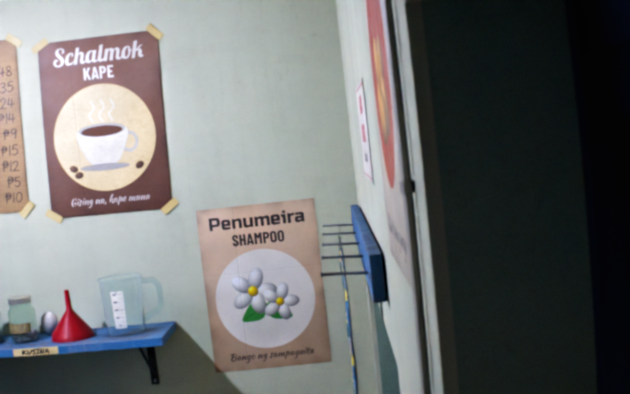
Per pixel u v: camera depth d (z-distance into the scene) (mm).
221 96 2083
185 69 2080
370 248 1156
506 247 540
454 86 535
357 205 1911
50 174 2097
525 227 539
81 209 2100
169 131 2089
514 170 537
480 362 545
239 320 2112
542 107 535
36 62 2084
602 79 571
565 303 542
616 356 598
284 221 2096
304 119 2083
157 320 2116
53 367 2127
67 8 2075
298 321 2110
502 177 538
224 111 2085
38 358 2127
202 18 2073
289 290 2106
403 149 599
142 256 2107
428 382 609
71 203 2100
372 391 2118
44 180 2100
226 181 2094
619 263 594
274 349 2115
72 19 2077
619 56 530
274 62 2076
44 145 2096
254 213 2096
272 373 2119
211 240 2102
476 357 544
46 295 2117
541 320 543
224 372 2121
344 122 2082
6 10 2078
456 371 545
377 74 844
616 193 591
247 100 2082
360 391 2119
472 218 539
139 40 2075
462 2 532
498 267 541
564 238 539
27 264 2113
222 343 2116
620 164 580
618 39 502
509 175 538
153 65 2078
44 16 2077
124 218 2103
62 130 2090
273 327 2112
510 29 532
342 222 2096
